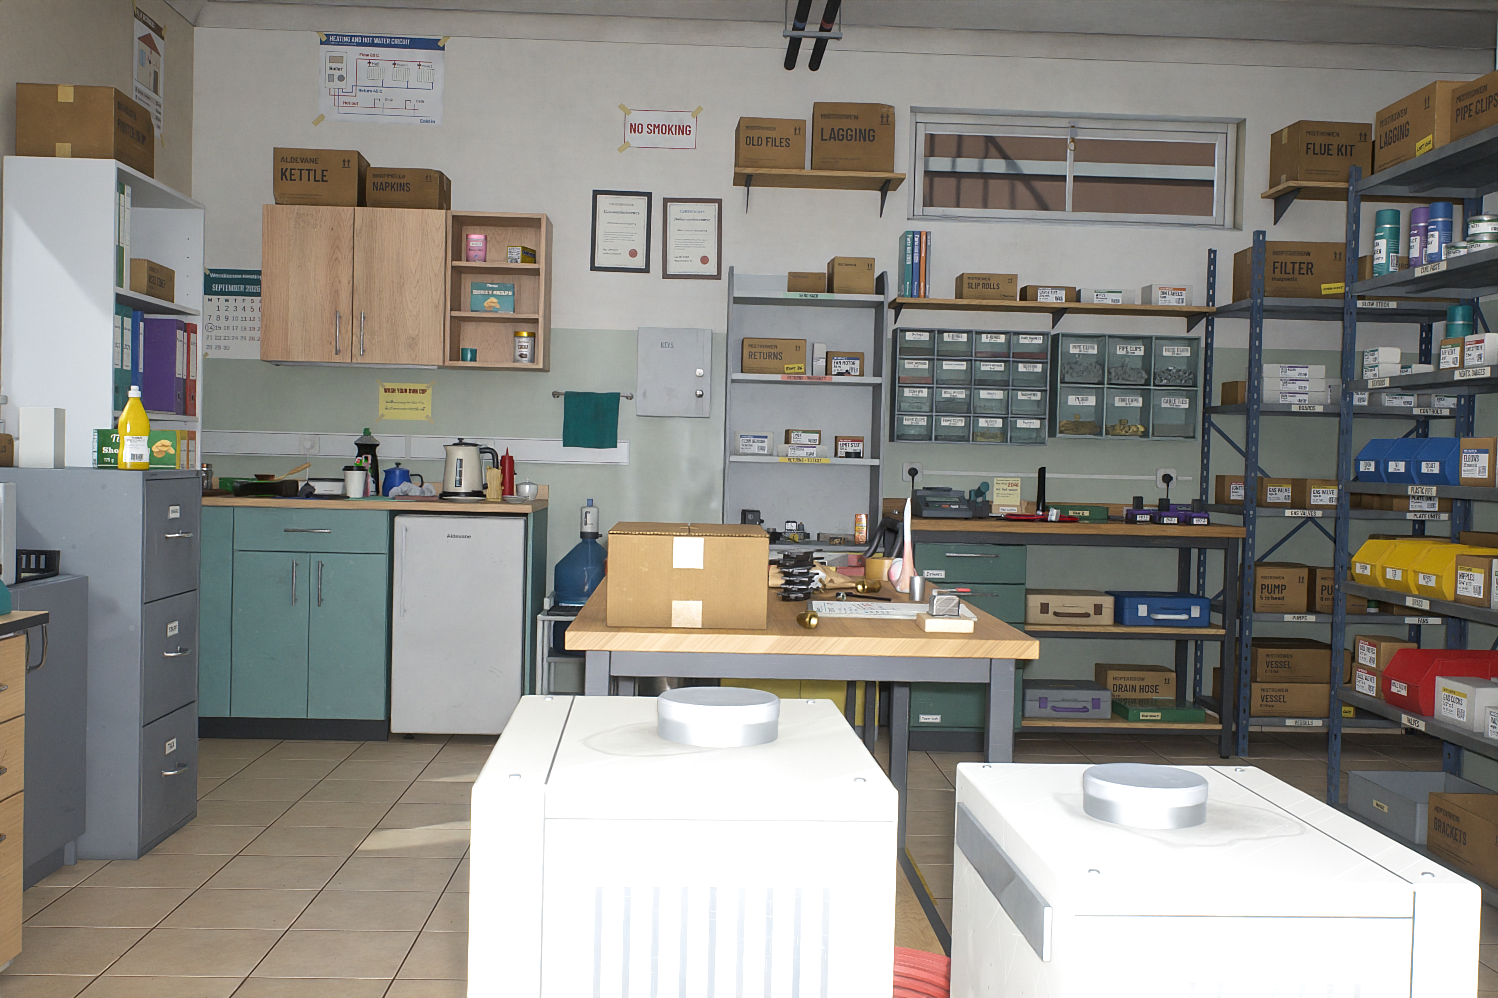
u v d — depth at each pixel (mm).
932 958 2004
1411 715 3777
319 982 2981
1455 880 1047
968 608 2780
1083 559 6047
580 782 1024
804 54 5942
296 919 3375
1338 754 4250
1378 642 4030
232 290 5876
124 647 3794
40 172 4244
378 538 5342
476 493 5619
